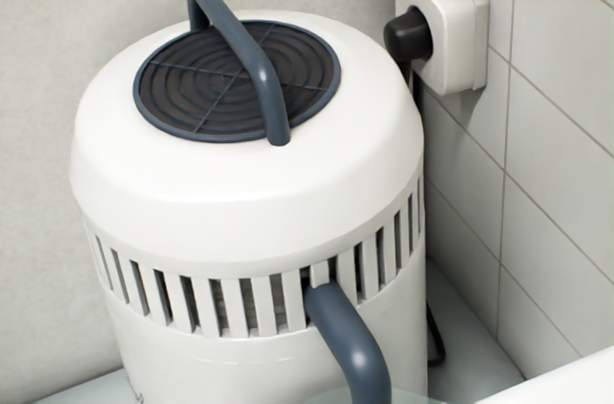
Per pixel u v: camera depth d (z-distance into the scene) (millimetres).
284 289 635
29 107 799
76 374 978
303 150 619
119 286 679
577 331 820
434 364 932
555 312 844
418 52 810
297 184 608
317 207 614
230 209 604
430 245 1052
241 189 606
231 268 620
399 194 651
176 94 663
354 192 624
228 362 675
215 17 649
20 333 923
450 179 952
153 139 634
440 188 980
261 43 697
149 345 697
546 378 403
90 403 962
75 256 898
